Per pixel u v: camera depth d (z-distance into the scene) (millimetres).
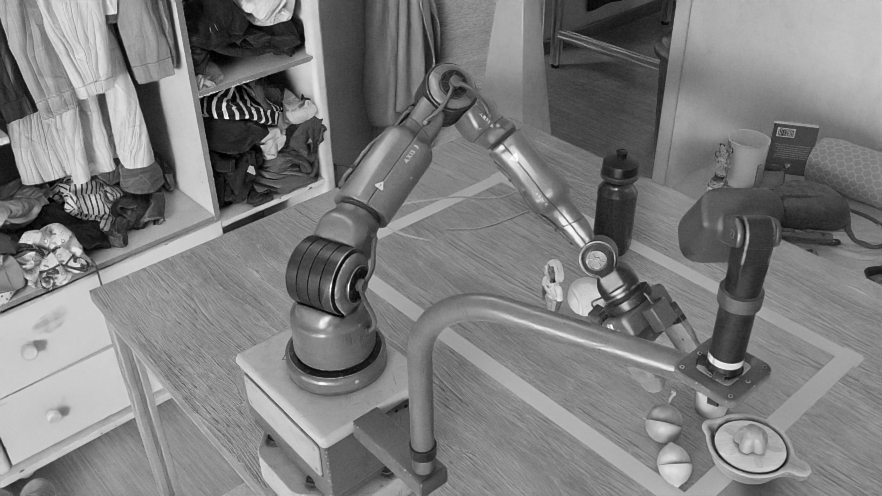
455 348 1376
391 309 1464
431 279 1536
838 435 1203
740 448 1117
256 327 1427
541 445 1198
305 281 976
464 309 768
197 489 2274
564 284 1519
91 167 2261
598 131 4066
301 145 2470
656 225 1680
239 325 1432
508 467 1165
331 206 1755
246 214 2447
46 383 2207
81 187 2293
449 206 1749
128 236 2284
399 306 1471
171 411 2523
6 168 2367
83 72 1961
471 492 1130
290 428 1044
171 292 1512
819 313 1439
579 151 1948
